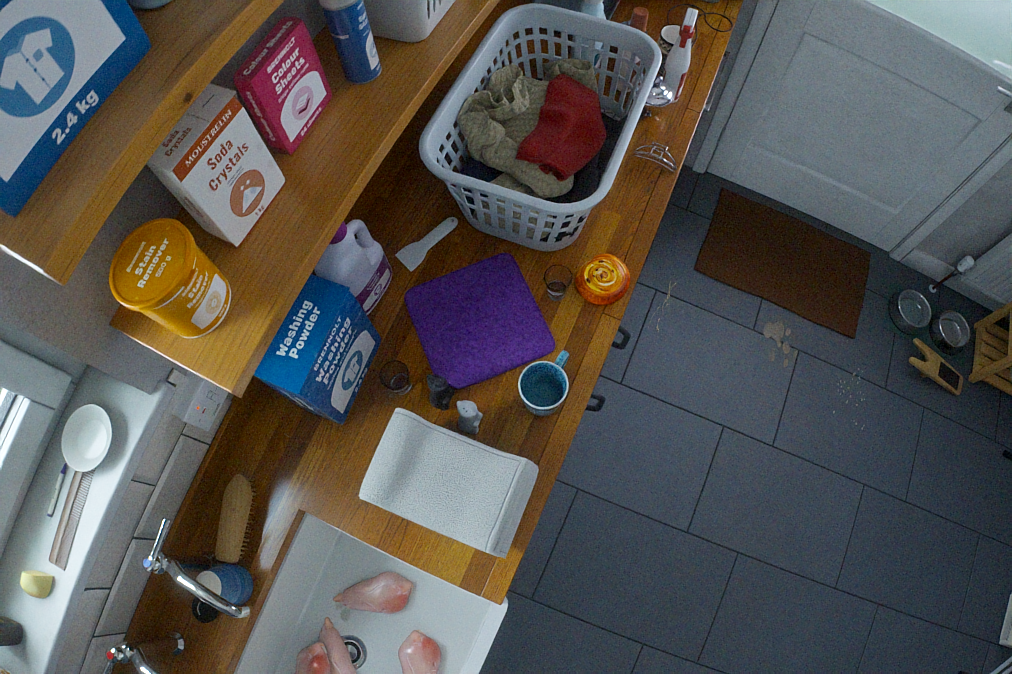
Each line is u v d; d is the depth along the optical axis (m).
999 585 1.820
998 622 1.773
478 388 1.105
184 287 0.563
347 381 1.028
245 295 0.670
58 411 0.765
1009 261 1.810
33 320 0.532
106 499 0.738
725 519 1.916
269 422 1.076
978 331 2.118
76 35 0.317
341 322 0.922
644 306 2.157
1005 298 1.981
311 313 0.894
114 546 0.784
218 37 0.395
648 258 2.221
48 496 0.734
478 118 1.066
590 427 2.012
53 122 0.337
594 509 1.924
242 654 0.973
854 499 1.936
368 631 1.201
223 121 0.558
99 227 0.365
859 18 1.404
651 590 1.841
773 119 1.937
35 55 0.292
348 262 0.975
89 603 0.748
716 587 1.843
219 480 1.037
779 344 2.119
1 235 0.337
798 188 2.191
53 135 0.342
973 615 1.788
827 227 2.294
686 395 2.052
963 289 2.182
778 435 2.010
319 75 0.714
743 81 1.834
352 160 0.733
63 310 0.574
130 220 0.631
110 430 0.748
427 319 1.142
